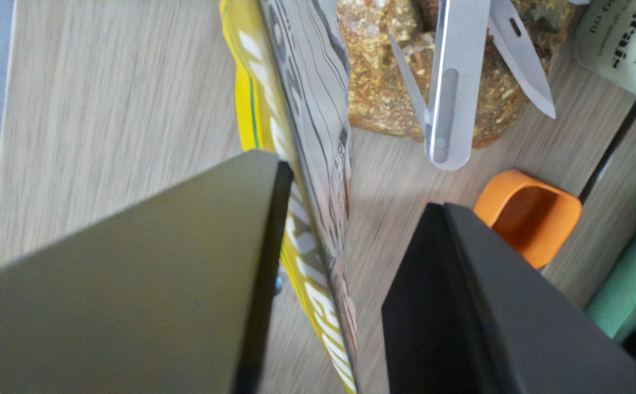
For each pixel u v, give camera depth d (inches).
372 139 16.33
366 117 13.27
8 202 15.58
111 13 13.67
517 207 18.12
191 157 15.76
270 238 1.98
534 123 16.88
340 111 3.99
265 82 2.28
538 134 17.08
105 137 15.11
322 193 3.37
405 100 12.54
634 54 13.30
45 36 13.69
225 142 15.69
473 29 10.93
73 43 13.87
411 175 17.10
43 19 13.51
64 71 14.15
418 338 2.26
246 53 2.39
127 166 15.60
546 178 17.89
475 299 2.02
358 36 11.89
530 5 11.76
